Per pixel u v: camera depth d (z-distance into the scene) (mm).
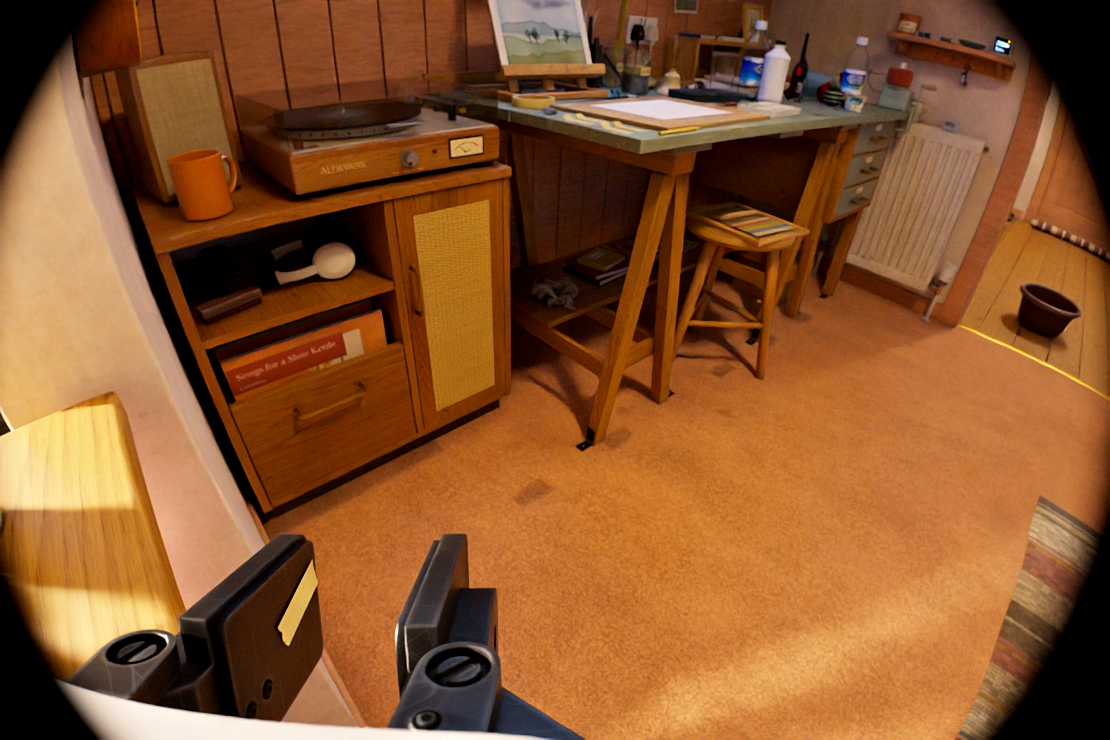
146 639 71
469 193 1028
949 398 1575
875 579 1030
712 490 1236
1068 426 1463
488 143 1015
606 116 975
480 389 1325
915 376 1674
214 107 804
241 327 853
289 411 983
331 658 869
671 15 1714
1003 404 1556
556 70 1180
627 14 1588
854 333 1900
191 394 701
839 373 1672
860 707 812
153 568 196
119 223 481
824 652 901
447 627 84
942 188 1769
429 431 1279
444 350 1179
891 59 1799
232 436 922
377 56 1166
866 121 1446
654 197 1043
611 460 1309
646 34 1660
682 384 1591
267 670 87
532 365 1648
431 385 1204
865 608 974
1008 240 3058
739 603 990
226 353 940
